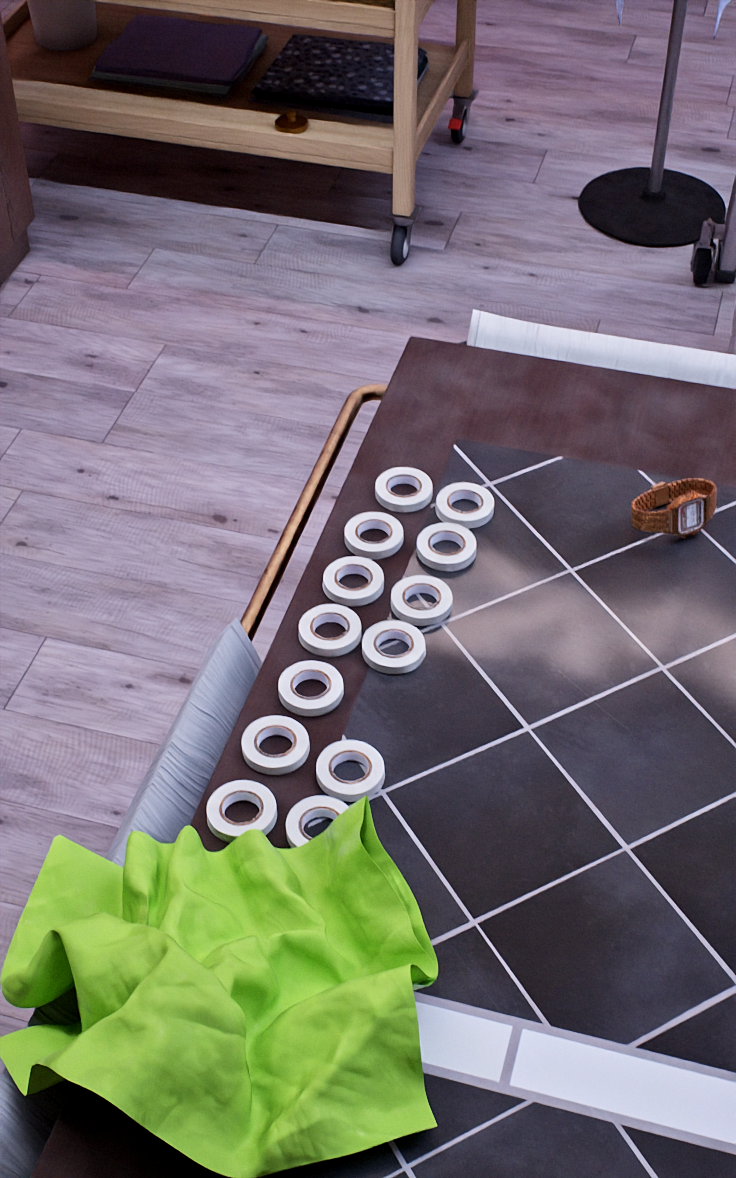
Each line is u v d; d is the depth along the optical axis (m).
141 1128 0.908
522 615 1.204
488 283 3.047
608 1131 0.904
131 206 3.262
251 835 1.014
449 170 3.358
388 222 3.210
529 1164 0.890
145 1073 0.850
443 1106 0.915
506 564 1.245
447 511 1.278
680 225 3.161
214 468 2.652
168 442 2.703
